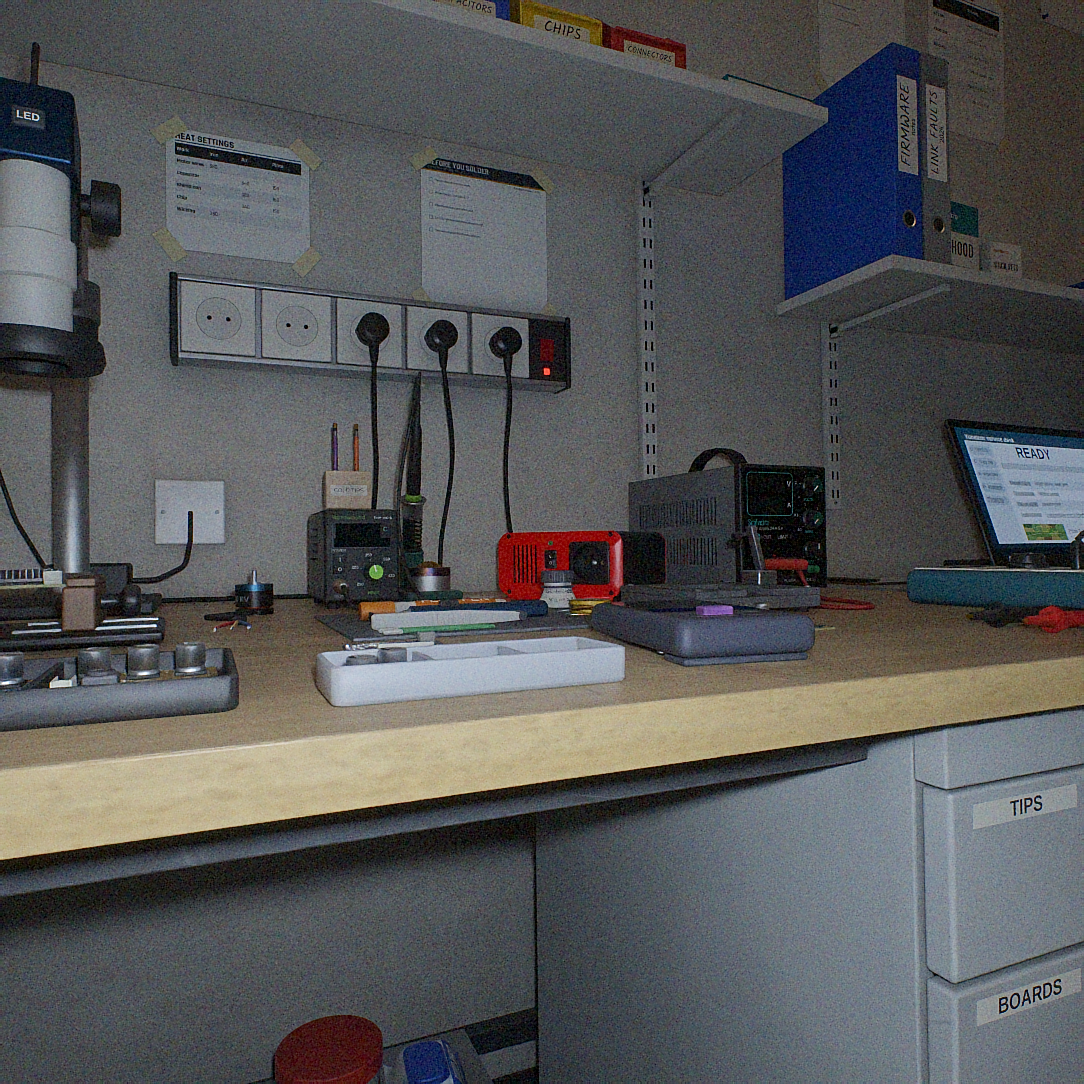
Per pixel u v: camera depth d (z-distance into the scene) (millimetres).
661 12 1250
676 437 1247
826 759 440
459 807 355
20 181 502
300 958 1006
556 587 738
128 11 808
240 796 244
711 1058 600
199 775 240
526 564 900
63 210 521
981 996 415
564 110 1002
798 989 511
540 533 891
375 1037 813
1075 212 1652
